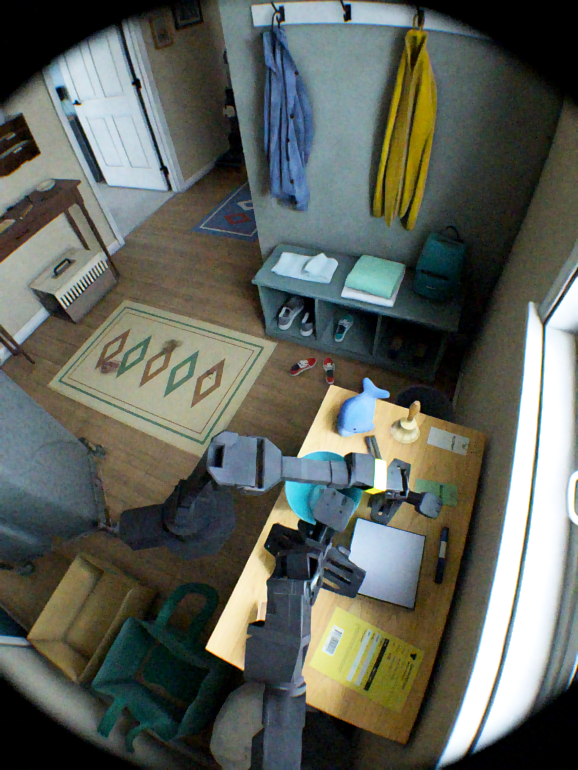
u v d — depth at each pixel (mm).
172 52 2727
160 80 2760
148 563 1566
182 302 2550
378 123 1362
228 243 2920
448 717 532
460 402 1709
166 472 1815
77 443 1621
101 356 2314
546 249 948
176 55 2781
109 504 1739
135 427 1983
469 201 1458
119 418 2024
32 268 2392
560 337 772
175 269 2784
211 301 2527
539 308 829
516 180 1302
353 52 1177
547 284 862
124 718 1139
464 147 1296
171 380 2146
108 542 1631
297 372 2078
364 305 1725
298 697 341
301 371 2097
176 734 927
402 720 641
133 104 2880
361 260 1776
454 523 862
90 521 1463
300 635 361
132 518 884
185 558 862
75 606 1417
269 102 1345
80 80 2825
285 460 637
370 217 1727
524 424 672
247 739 869
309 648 740
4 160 1920
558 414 666
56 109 2076
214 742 943
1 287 2225
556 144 1052
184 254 2890
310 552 448
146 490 1768
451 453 966
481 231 1538
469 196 1441
